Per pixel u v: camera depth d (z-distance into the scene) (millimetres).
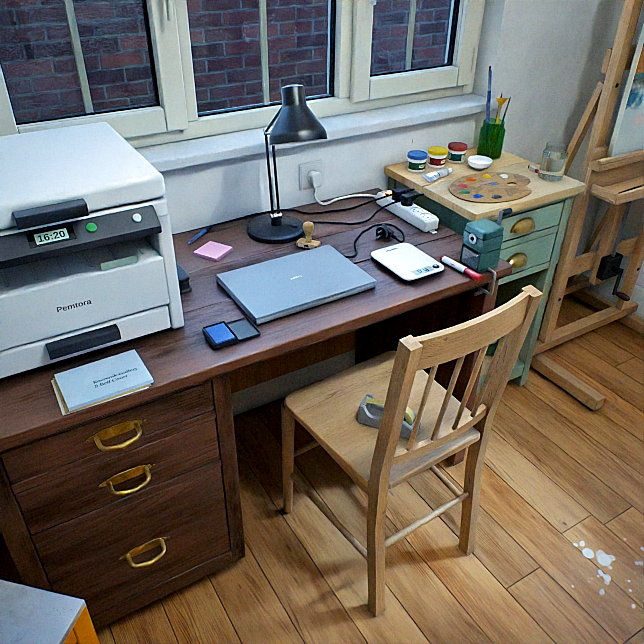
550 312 2379
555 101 2330
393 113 1989
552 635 1580
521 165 2064
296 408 1605
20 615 988
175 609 1628
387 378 1710
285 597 1659
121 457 1293
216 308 1454
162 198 1208
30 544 1278
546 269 2103
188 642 1556
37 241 1097
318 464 2051
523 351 2311
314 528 1842
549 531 1842
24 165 1210
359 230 1804
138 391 1208
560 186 1915
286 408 1621
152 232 1186
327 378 1707
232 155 1706
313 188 1950
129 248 1291
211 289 1524
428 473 2023
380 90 1976
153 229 1184
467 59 2096
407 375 1157
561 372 2366
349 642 1560
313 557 1761
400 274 1558
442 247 1722
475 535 1749
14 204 1068
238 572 1719
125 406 1206
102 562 1417
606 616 1624
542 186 1914
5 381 1228
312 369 2334
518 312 1270
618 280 2371
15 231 1089
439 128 2098
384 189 2104
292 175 1886
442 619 1613
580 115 2443
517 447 2124
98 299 1235
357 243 1737
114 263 1214
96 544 1379
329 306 1467
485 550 1785
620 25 1827
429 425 1558
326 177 1955
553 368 2386
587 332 2697
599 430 2196
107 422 1230
